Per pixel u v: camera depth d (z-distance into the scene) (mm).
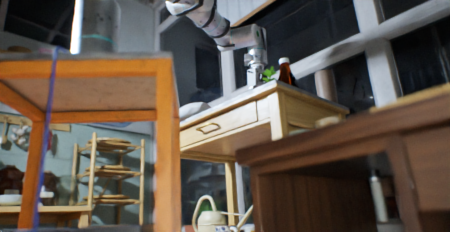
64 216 2334
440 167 469
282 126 1034
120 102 958
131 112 1019
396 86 1536
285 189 788
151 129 3211
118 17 936
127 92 890
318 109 1244
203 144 1347
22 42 2613
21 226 895
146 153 3102
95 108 996
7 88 809
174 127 1011
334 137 571
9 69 685
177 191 950
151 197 3014
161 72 703
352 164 703
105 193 2737
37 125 986
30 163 949
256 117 1121
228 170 1785
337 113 1344
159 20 3578
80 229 656
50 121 998
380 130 513
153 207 2976
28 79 785
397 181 509
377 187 788
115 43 900
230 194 1742
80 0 902
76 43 859
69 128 2661
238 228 1298
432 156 479
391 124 502
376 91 1591
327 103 1247
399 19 1565
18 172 2153
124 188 2861
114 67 702
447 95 451
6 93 804
